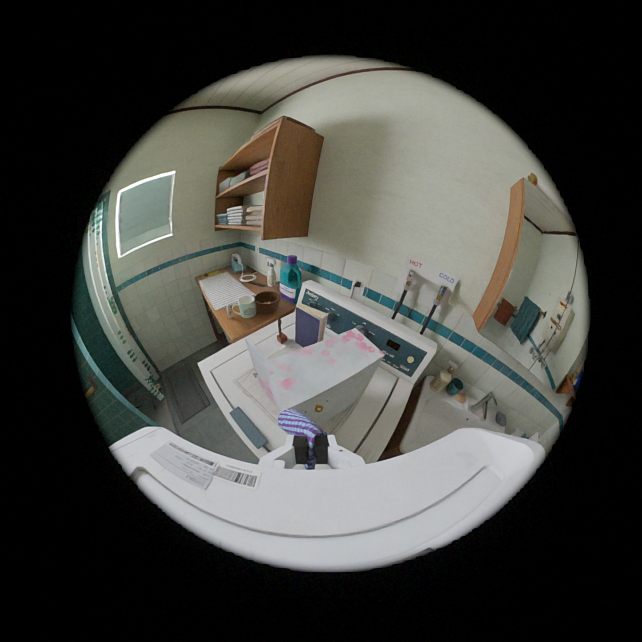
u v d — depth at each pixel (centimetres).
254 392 42.1
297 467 25.9
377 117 27.8
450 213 38.4
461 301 48.7
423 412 60.0
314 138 44.6
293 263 85.0
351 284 79.2
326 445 7.6
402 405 45.6
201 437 69.9
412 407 58.6
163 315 92.3
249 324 74.2
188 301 114.2
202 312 133.3
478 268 39.5
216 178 76.6
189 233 87.2
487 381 46.2
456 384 57.8
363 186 53.7
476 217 32.0
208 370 43.6
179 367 113.7
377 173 47.0
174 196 54.9
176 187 51.1
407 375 54.8
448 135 17.6
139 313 66.0
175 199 57.5
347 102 25.5
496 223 26.9
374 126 32.3
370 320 61.4
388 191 48.9
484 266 37.5
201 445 64.0
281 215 63.0
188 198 67.6
